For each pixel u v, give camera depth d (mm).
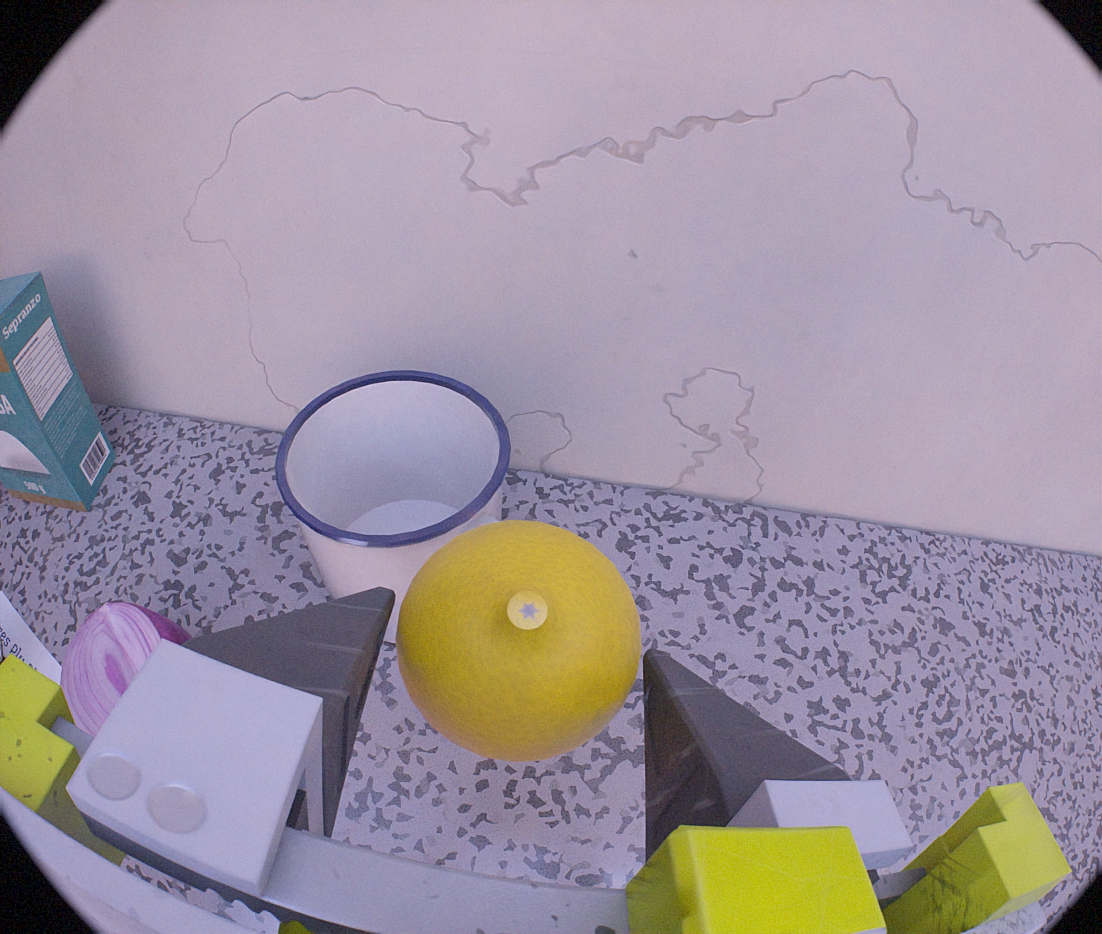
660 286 235
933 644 264
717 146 188
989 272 199
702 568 286
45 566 231
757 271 223
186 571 249
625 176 202
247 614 241
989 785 208
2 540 233
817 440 284
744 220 208
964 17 123
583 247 226
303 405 306
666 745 108
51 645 203
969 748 223
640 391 276
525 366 273
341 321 263
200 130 189
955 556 305
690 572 284
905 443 276
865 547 304
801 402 268
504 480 311
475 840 191
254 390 302
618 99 179
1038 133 147
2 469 233
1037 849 53
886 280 215
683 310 242
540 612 99
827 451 288
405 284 246
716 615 269
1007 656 259
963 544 312
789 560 294
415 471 278
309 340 273
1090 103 125
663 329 250
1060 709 234
